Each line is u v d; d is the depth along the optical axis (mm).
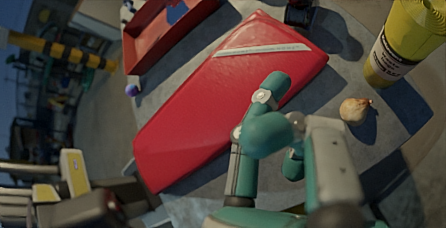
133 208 767
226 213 55
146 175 320
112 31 1831
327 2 211
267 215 53
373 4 595
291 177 104
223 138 241
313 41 219
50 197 299
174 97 306
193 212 274
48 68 1977
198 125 264
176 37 360
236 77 240
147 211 830
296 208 351
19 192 357
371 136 156
